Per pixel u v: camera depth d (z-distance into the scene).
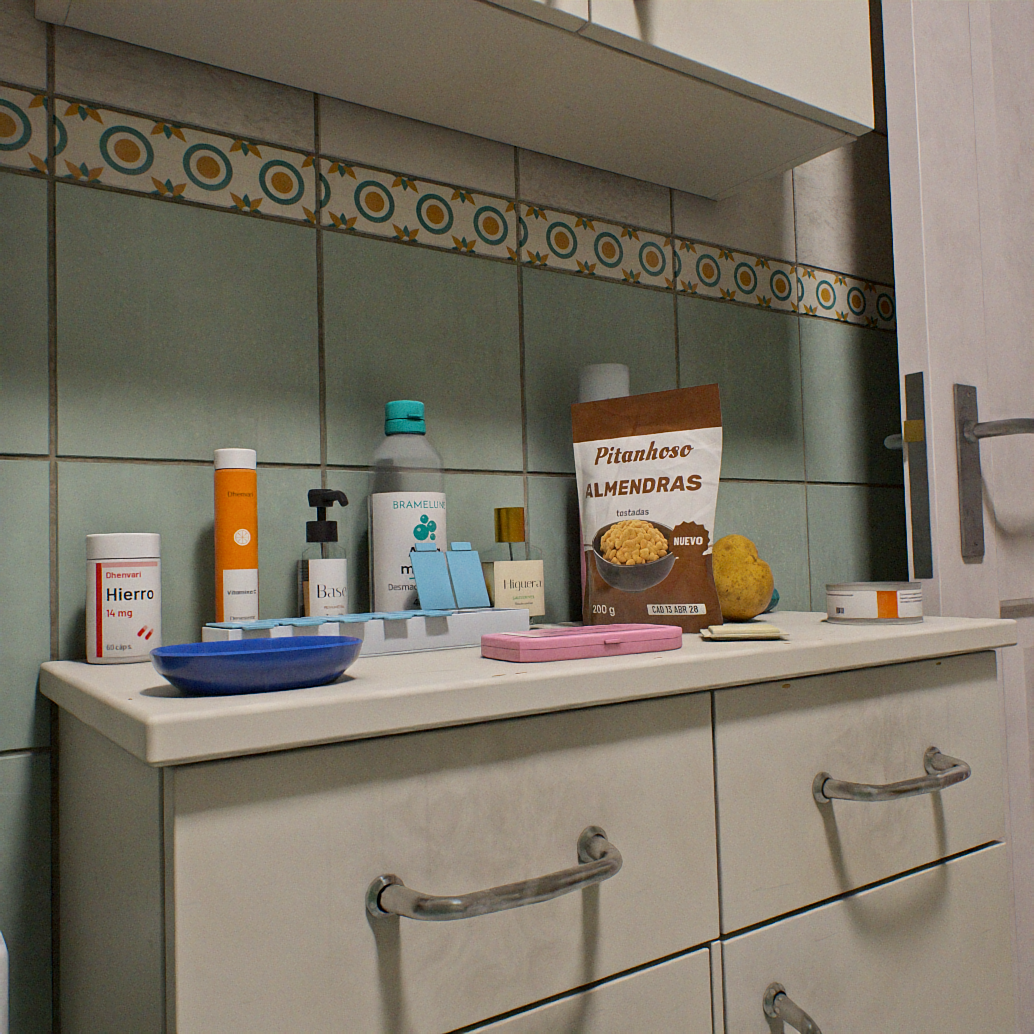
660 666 0.553
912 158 0.978
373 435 0.800
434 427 0.834
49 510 0.658
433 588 0.705
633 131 0.871
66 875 0.624
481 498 0.858
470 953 0.485
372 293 0.807
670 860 0.565
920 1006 0.694
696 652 0.585
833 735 0.655
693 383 1.016
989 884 0.752
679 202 1.019
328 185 0.789
